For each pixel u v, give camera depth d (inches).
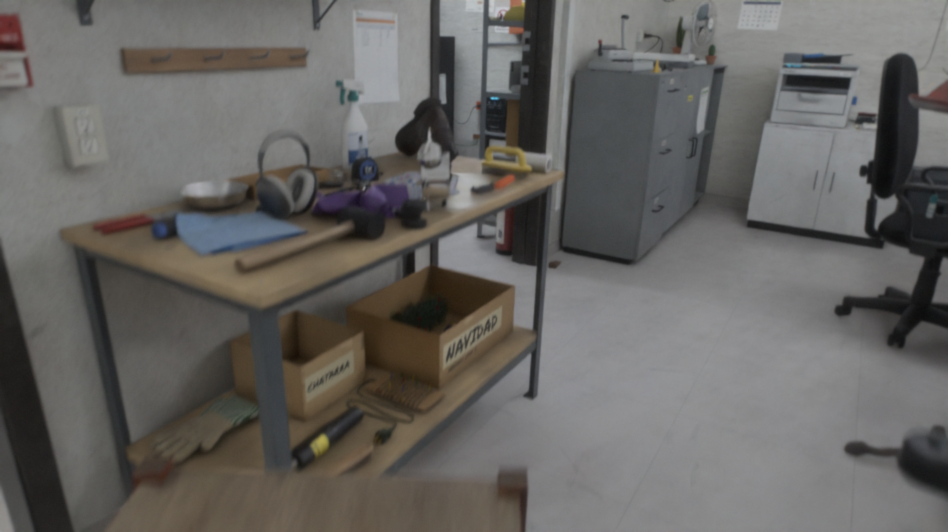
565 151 136.74
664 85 125.08
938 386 91.38
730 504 67.16
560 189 134.62
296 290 40.89
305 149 54.73
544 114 122.99
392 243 48.81
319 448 56.74
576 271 132.24
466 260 136.97
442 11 219.04
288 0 65.39
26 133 47.25
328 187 64.25
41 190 48.93
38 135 47.97
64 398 53.80
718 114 181.51
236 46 61.20
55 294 51.42
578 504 66.61
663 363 95.84
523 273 130.38
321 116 72.74
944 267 140.22
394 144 85.36
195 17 56.95
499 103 194.59
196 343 64.29
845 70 145.27
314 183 54.66
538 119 123.97
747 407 84.95
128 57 51.94
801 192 155.19
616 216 134.19
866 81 160.70
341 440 60.08
